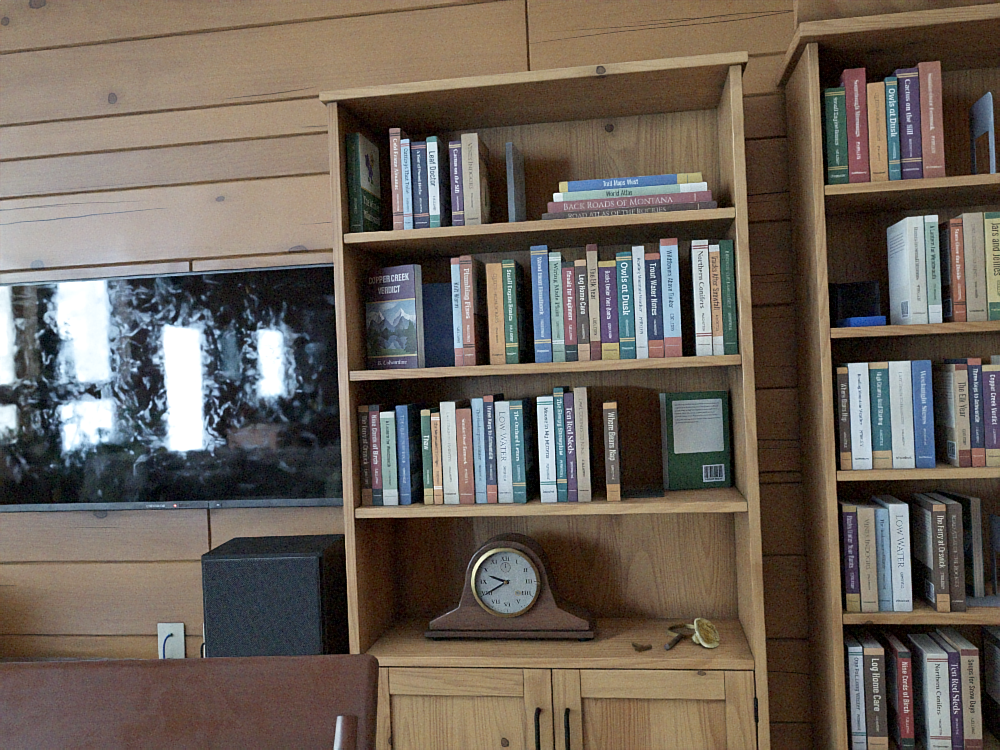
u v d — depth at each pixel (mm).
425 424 1883
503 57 2147
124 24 2298
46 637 2341
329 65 2214
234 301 2164
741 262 1741
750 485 1740
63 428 2235
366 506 1896
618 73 1766
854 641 1814
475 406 1871
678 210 1783
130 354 2206
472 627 1944
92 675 892
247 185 2248
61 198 2327
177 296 2186
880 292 2005
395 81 2188
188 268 2274
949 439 1791
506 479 1863
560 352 1843
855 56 1856
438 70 2172
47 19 2331
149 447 2200
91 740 867
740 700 1748
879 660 1766
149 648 2295
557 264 1843
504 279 1861
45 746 867
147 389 2200
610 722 1795
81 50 2318
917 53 1854
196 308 2179
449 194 1989
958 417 1743
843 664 1761
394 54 2189
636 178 1817
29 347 2249
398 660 1856
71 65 2323
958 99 1978
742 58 1728
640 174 2063
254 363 2156
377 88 1841
